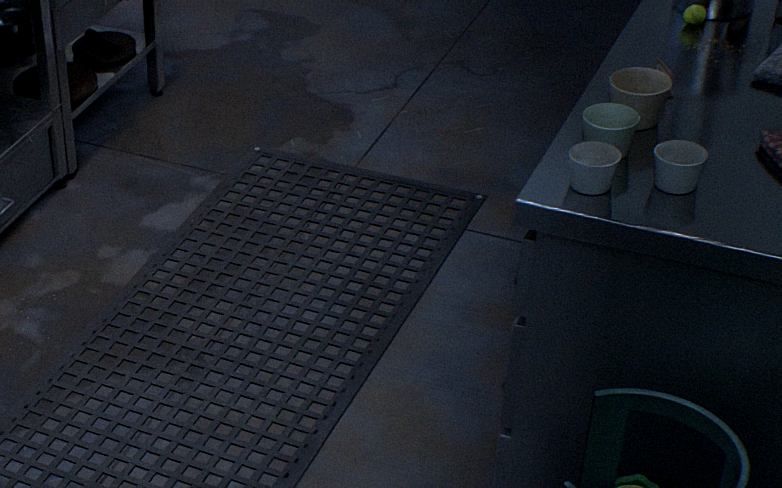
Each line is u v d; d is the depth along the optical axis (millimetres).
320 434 2721
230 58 4005
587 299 1832
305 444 2703
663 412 1651
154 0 3690
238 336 2994
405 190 3380
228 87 3870
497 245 3167
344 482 2619
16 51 3787
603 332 1846
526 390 1965
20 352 3021
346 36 4045
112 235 3345
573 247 1800
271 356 2923
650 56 2058
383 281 3100
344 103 3740
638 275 1773
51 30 3294
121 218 3400
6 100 3456
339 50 3981
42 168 3453
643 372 1848
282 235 3270
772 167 1800
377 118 3662
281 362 2912
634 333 1822
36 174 3436
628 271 1777
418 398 2785
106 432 2784
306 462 2663
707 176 1797
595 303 1828
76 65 3645
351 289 3080
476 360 2859
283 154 3554
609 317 1829
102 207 3446
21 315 3126
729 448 1585
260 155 3562
